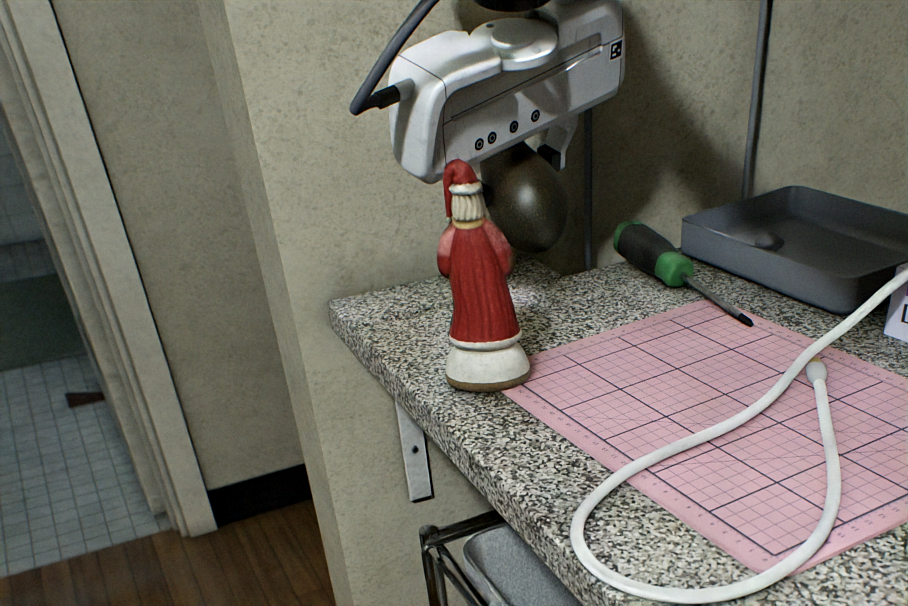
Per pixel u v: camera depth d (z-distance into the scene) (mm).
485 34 681
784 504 531
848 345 696
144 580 2050
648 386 658
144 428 2045
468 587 818
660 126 902
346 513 956
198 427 2062
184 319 1937
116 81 1693
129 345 1901
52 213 1843
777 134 966
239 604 1961
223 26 722
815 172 1012
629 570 496
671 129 909
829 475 541
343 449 918
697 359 687
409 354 733
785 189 905
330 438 906
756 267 790
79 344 3086
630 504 546
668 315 754
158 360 1940
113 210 1773
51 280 3582
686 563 498
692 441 582
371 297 834
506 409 650
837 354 678
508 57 665
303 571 2040
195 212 1848
